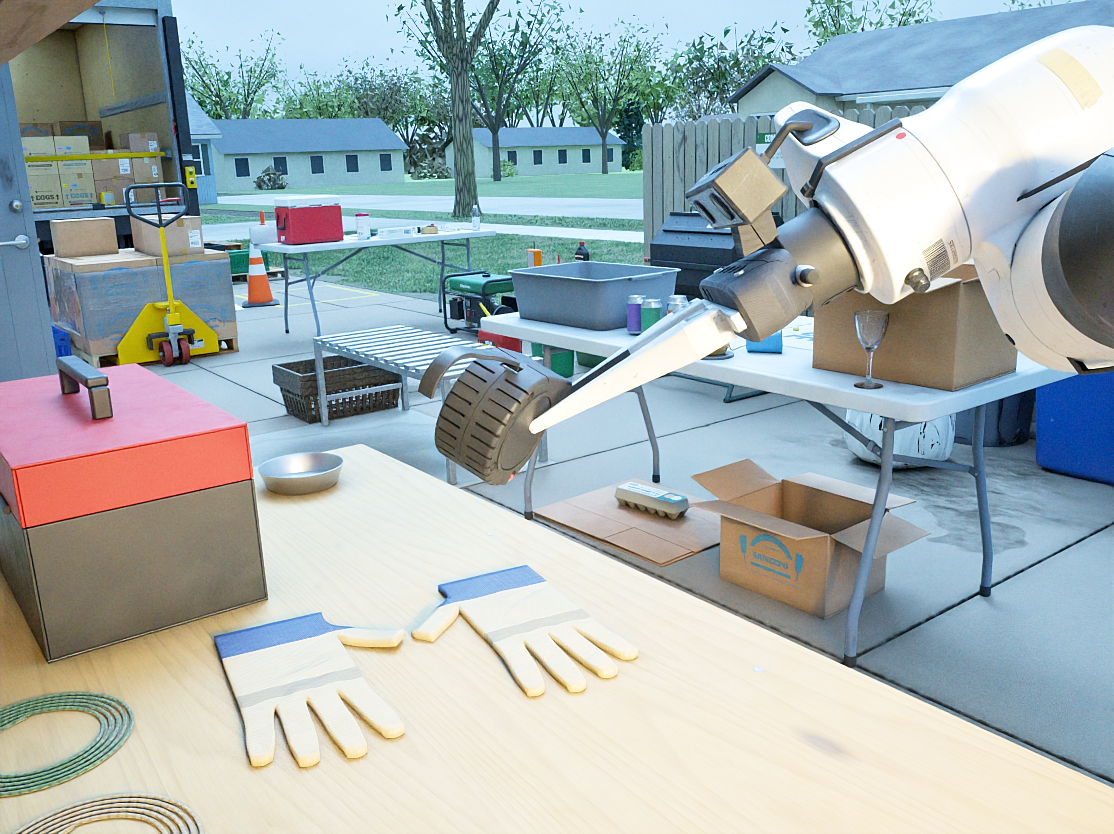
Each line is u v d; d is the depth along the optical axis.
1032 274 0.486
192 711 0.764
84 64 13.130
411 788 0.661
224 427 0.902
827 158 0.525
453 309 7.527
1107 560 3.099
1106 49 0.497
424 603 0.940
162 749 0.715
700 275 5.328
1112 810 0.612
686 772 0.668
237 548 0.931
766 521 2.785
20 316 4.767
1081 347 0.484
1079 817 0.607
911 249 0.509
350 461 1.402
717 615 0.895
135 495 0.864
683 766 0.675
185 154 10.306
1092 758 2.102
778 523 2.776
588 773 0.671
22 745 0.725
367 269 12.297
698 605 0.916
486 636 0.858
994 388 2.326
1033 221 0.509
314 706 0.753
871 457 4.045
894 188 0.503
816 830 0.605
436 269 12.101
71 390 1.064
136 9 9.952
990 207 0.509
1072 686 2.386
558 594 0.934
